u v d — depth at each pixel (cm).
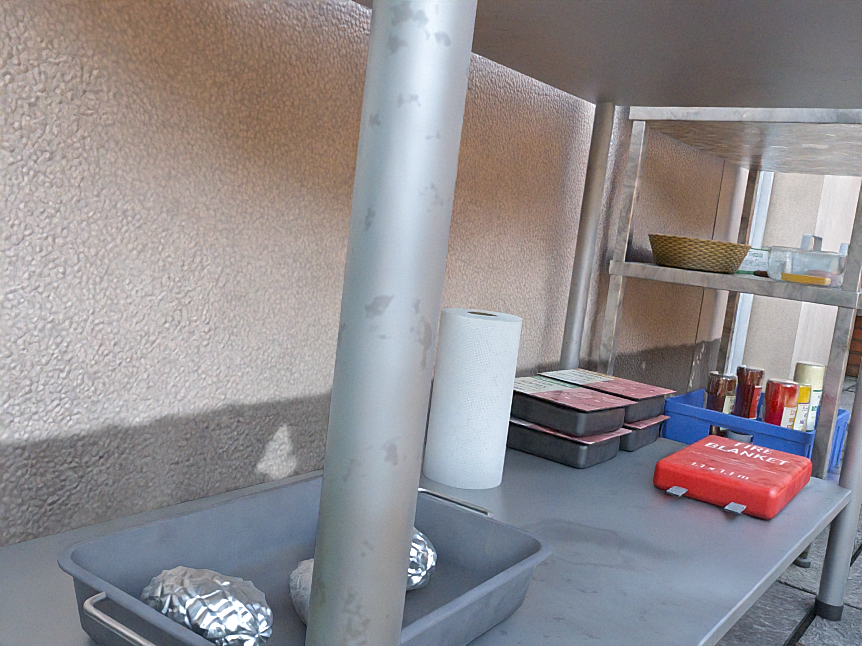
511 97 142.4
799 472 122.8
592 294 181.4
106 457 90.5
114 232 86.6
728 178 240.2
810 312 356.3
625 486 118.7
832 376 152.3
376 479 30.0
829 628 131.3
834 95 125.9
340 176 112.1
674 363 231.2
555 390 132.4
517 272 154.1
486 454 108.9
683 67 118.9
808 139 172.2
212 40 92.3
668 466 117.5
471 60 131.4
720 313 255.9
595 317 184.7
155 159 89.0
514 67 133.3
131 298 89.6
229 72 94.8
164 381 94.8
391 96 28.4
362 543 30.3
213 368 100.2
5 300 78.8
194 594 59.3
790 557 100.0
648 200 197.2
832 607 133.8
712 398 173.9
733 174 243.2
